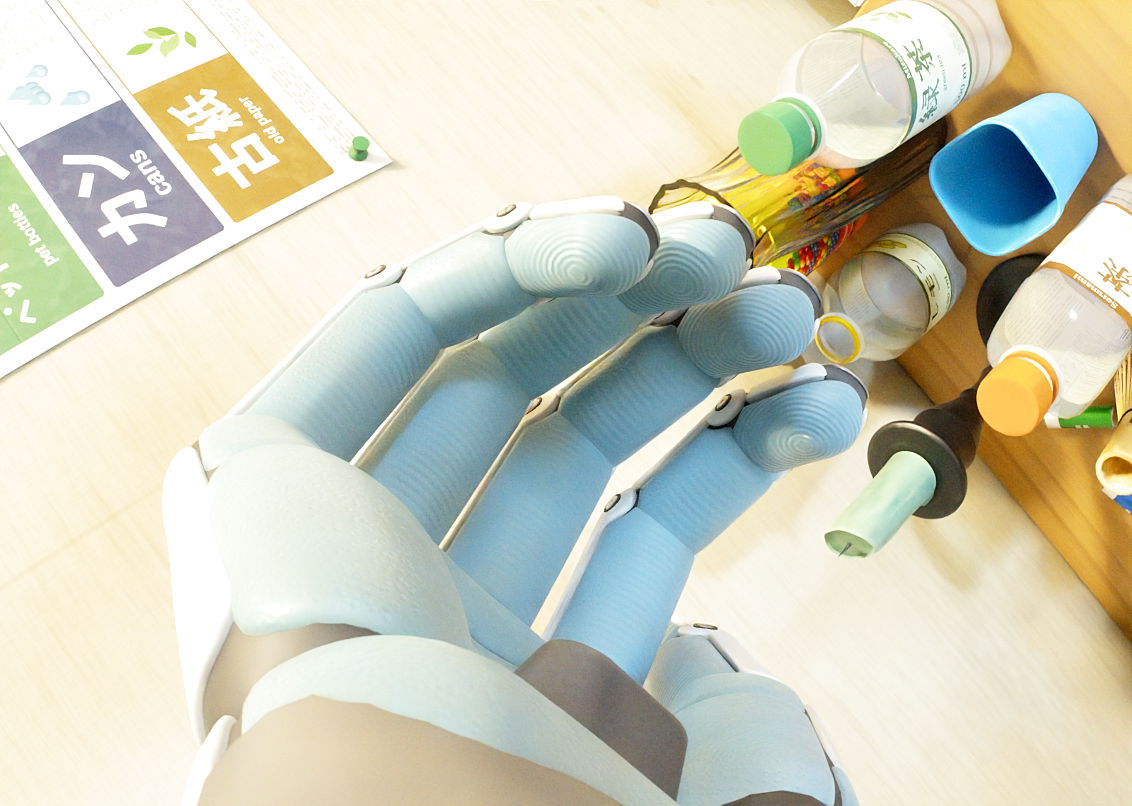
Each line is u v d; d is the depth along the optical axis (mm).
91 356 531
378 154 658
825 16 916
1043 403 427
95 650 465
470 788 51
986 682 638
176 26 650
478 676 63
